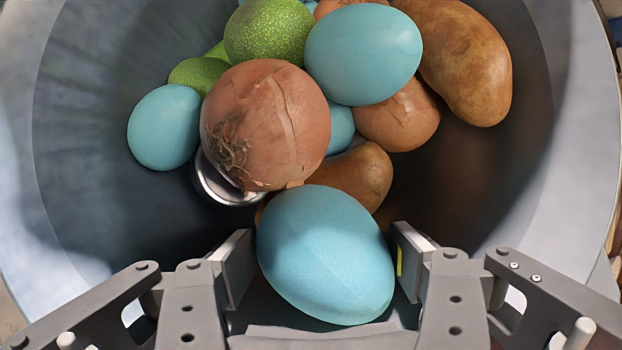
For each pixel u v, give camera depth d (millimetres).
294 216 91
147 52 152
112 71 124
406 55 83
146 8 124
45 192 68
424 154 174
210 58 170
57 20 62
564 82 56
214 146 99
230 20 116
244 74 94
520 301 52
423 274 65
